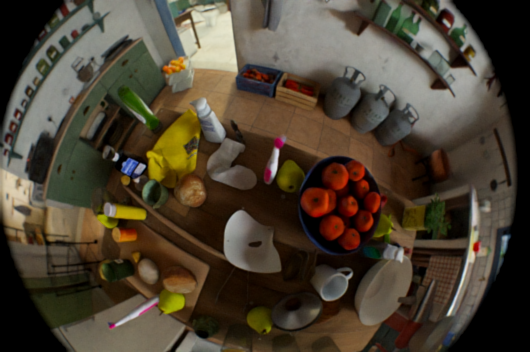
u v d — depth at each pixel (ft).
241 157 1.527
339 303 0.964
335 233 0.949
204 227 1.328
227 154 1.527
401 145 4.405
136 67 3.257
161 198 1.203
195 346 2.258
